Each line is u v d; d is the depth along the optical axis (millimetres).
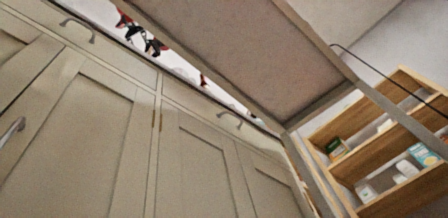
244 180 616
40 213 311
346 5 2698
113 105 548
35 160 357
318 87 857
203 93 856
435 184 1575
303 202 706
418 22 2417
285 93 867
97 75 586
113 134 484
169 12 738
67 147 403
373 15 2748
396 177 1772
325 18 2761
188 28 761
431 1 2426
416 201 1648
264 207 581
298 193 728
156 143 528
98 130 469
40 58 514
